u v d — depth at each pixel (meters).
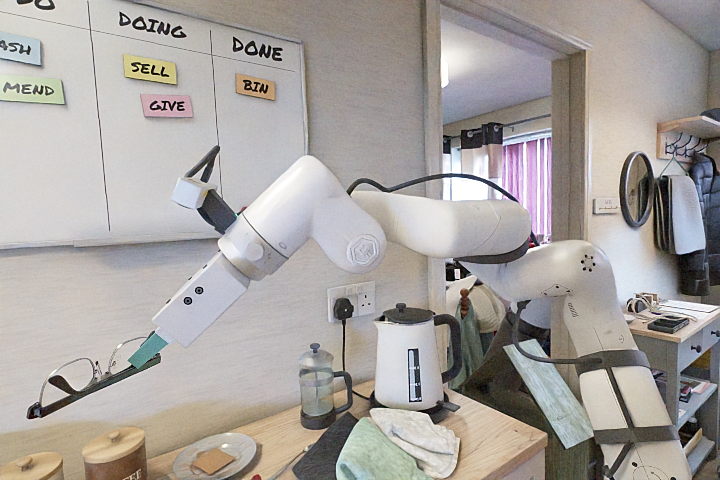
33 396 0.638
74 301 0.665
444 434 0.731
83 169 0.658
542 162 3.884
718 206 2.587
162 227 0.733
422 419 0.766
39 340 0.640
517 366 1.543
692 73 2.536
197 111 0.760
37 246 0.624
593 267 0.563
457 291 2.855
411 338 0.805
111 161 0.681
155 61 0.712
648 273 2.229
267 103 0.843
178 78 0.738
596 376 0.544
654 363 1.642
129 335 0.715
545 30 1.462
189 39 0.747
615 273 1.962
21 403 0.630
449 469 0.647
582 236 1.720
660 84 2.213
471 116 4.379
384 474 0.576
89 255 0.675
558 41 1.554
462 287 2.876
